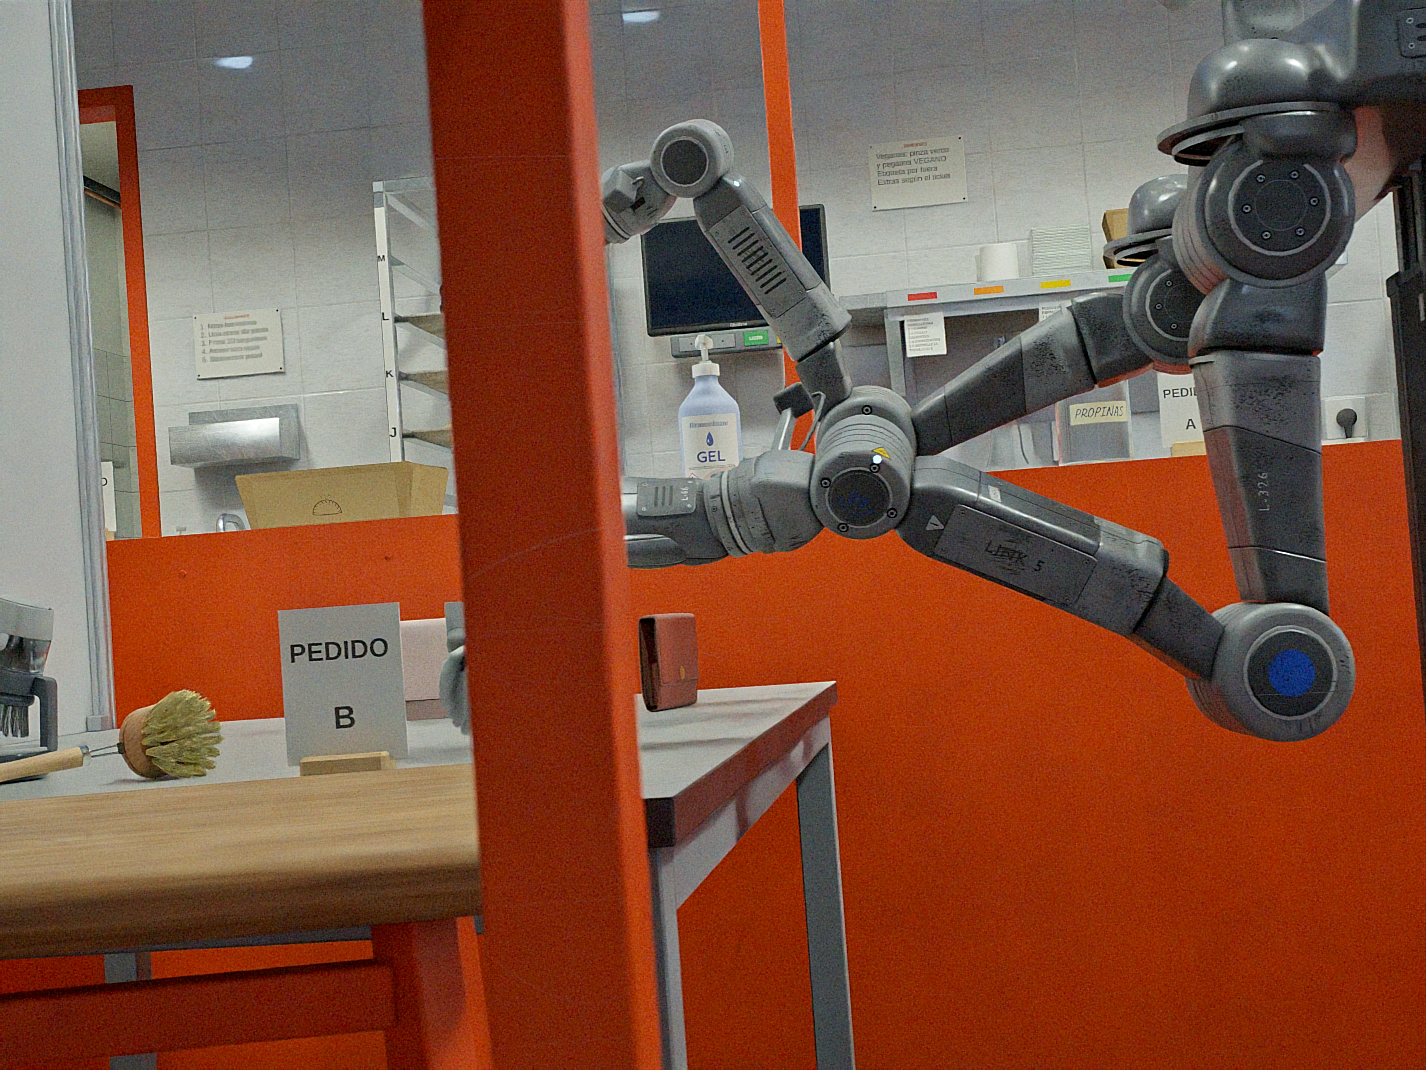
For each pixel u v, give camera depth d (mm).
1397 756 2244
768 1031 2329
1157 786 2277
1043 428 4262
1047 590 1281
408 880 562
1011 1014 2292
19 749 1484
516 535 388
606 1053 383
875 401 1739
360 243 4473
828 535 2334
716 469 2456
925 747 2313
